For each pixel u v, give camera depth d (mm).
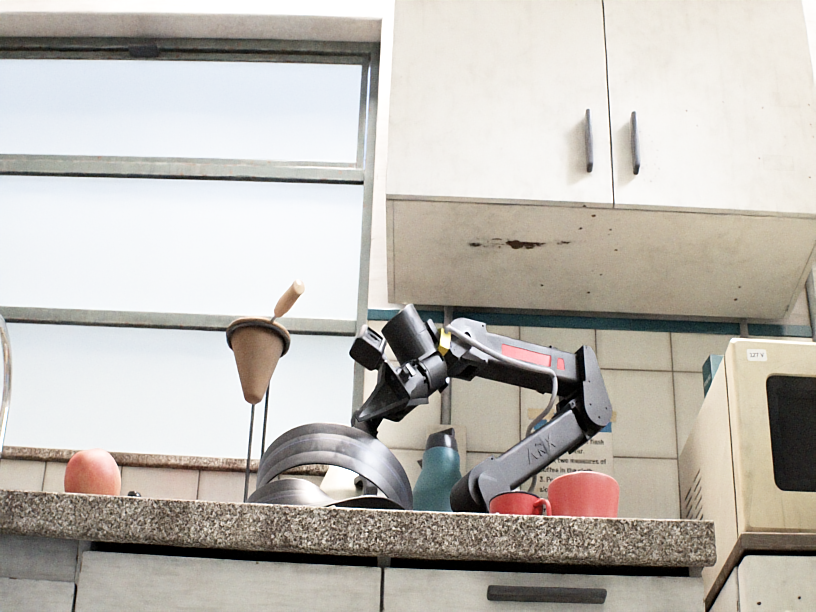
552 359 2025
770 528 1612
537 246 2196
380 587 1618
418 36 2237
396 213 2136
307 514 1620
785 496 1631
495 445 2268
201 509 1622
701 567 1666
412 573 1624
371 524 1614
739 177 2113
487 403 2302
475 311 2390
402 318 1914
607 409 2023
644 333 2362
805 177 2115
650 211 2103
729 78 2202
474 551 1599
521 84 2192
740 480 1646
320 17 2693
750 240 2152
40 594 1609
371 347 1885
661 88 2191
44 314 2464
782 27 2253
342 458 1762
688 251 2188
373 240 2456
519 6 2267
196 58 2738
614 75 2202
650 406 2299
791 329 2362
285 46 2741
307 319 2459
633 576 1622
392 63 2211
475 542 1604
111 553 1634
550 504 1781
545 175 2113
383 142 2552
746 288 2272
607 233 2156
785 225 2112
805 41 2240
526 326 2368
